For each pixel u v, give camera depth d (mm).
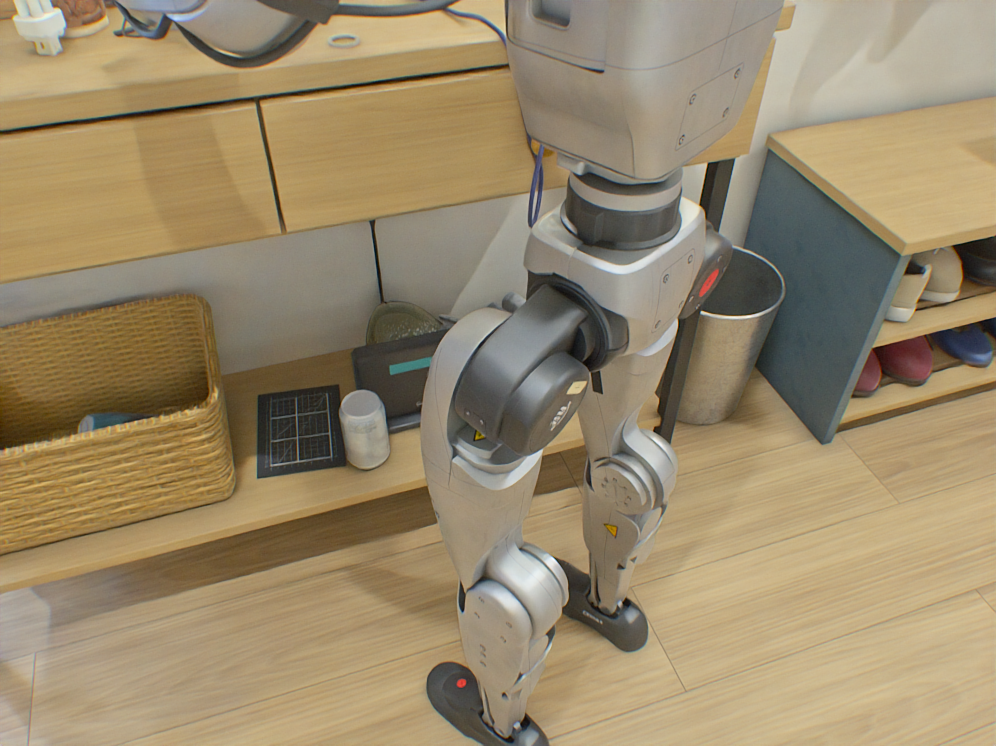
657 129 491
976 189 1286
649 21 432
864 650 1189
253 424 1270
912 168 1334
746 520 1363
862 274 1288
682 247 622
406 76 761
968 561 1305
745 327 1338
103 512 1084
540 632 823
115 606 1233
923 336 1541
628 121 482
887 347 1524
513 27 488
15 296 1186
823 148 1383
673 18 437
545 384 594
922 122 1462
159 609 1230
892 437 1506
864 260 1277
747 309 1510
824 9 1320
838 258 1334
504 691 931
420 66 758
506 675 884
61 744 1079
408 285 1411
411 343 1187
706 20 462
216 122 723
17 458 960
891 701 1132
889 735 1097
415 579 1273
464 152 825
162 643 1188
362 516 1362
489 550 789
